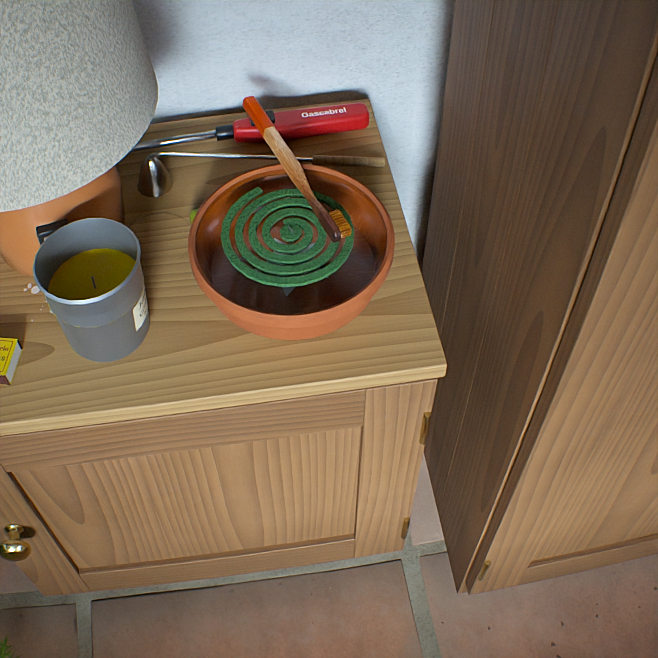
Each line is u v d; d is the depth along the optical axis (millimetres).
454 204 822
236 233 704
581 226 521
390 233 710
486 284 751
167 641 997
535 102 566
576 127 504
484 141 696
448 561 1061
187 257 754
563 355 589
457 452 946
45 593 962
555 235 568
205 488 814
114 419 675
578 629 1005
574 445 692
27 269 725
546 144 558
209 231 736
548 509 799
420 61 874
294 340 704
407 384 705
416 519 1094
